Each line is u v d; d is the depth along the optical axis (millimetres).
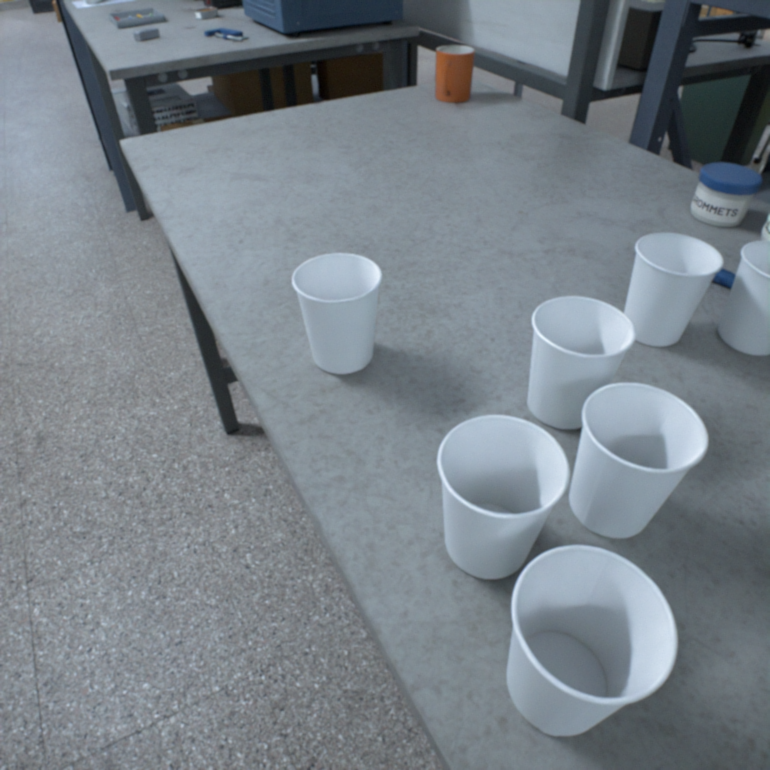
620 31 989
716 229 744
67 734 987
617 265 677
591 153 944
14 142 3309
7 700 1028
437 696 327
